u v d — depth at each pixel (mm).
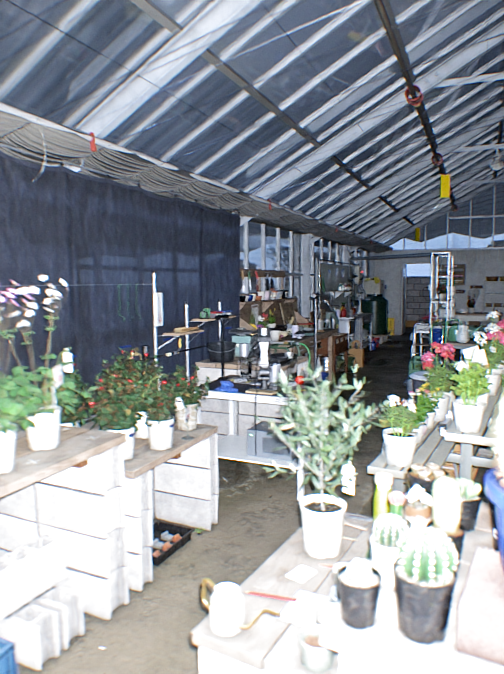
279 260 8110
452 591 955
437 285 9575
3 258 2948
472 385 2440
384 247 13160
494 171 12489
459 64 5237
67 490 2294
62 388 2635
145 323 4225
